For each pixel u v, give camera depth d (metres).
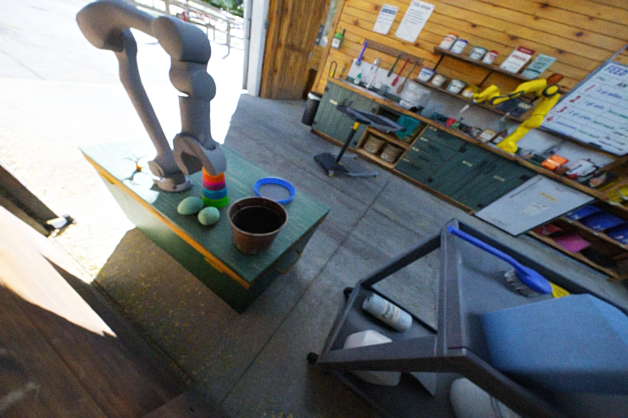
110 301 0.783
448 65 2.310
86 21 0.363
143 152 0.771
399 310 0.861
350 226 1.622
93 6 0.348
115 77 2.448
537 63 1.900
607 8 1.643
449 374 0.804
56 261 0.675
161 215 0.602
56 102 1.678
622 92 1.814
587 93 1.914
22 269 0.389
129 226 1.042
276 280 1.065
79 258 0.861
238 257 0.554
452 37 2.063
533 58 1.972
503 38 2.000
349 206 1.848
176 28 0.313
